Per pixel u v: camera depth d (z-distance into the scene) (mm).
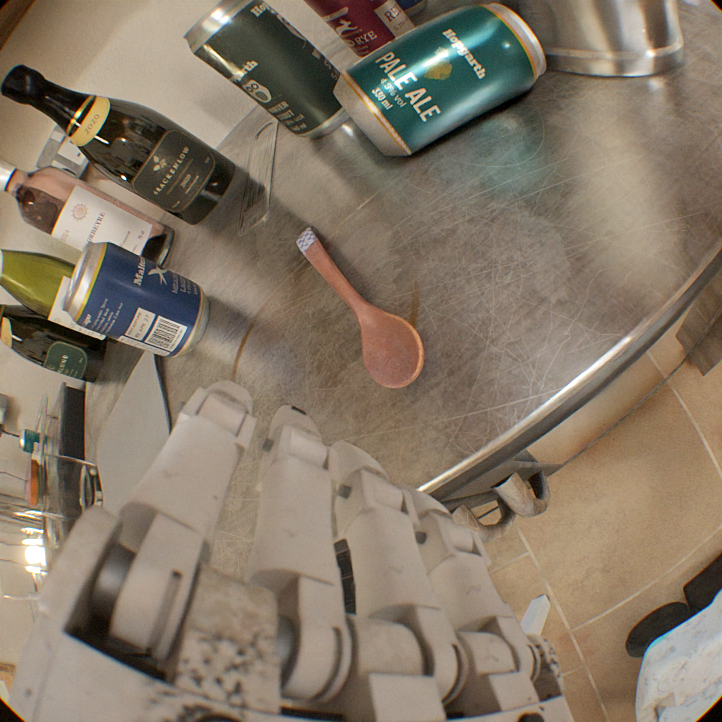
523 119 159
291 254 235
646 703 223
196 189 317
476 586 60
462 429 138
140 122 245
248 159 334
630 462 727
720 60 69
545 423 145
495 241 152
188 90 386
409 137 167
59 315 338
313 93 219
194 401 66
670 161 105
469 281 155
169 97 381
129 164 261
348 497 79
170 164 285
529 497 246
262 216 271
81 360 421
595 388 136
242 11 148
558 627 672
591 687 510
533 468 306
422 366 157
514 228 148
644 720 208
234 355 239
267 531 50
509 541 853
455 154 180
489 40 120
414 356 148
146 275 224
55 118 194
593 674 532
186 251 353
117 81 316
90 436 421
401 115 154
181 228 390
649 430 718
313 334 200
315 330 200
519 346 134
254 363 223
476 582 61
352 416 170
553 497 826
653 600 538
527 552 816
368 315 171
